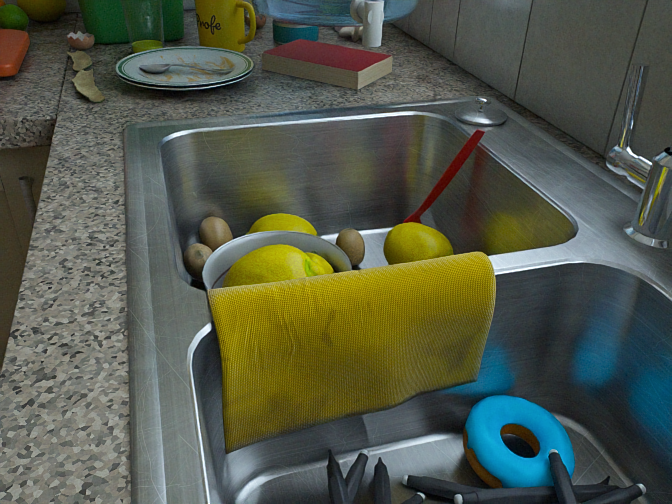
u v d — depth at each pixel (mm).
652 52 636
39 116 799
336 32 1213
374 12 730
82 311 465
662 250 545
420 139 854
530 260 532
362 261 820
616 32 680
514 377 585
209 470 387
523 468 514
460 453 572
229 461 509
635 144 674
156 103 851
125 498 332
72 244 543
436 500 530
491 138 763
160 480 338
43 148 854
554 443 539
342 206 876
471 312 517
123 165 681
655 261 535
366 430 562
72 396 393
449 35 1045
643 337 524
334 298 480
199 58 986
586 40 727
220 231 793
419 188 884
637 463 543
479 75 968
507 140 759
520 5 841
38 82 913
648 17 635
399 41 1164
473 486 543
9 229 908
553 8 776
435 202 872
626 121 575
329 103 867
